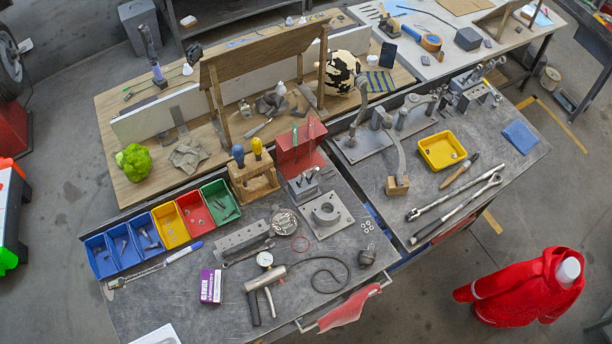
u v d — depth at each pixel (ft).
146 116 4.508
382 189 4.156
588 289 6.028
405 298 6.192
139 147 4.274
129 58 9.730
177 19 9.686
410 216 3.871
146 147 4.356
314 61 5.411
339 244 3.778
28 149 7.701
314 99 5.245
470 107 4.917
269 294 3.391
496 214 7.143
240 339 3.187
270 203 4.033
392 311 6.058
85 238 3.491
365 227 3.890
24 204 6.948
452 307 6.061
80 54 9.588
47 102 8.792
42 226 6.681
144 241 3.702
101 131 4.891
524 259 6.540
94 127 8.271
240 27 10.452
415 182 4.213
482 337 5.691
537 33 6.753
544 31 6.839
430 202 4.065
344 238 3.816
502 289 4.781
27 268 6.084
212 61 3.675
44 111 8.597
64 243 6.511
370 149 4.425
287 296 3.453
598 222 6.944
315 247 3.755
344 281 3.551
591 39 7.130
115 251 3.559
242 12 9.814
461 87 4.868
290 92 5.333
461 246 6.754
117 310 3.250
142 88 5.378
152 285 3.442
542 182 7.596
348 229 3.875
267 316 3.331
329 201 3.855
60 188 7.253
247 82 5.041
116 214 6.978
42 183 7.300
